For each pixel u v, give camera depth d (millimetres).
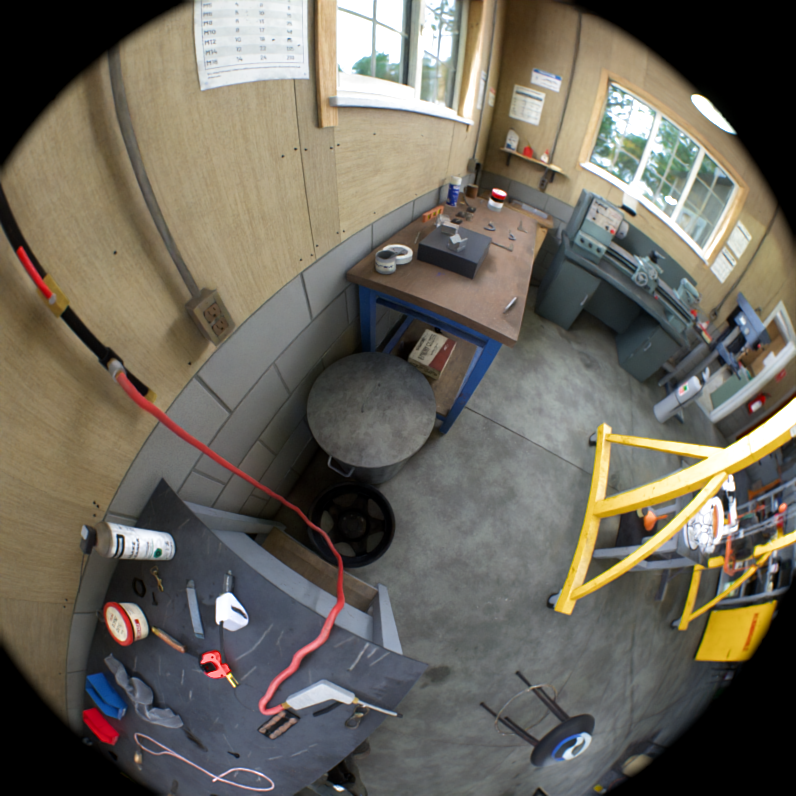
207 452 424
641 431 1522
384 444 845
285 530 1228
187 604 339
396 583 1119
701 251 747
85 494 263
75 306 174
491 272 880
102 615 226
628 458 1413
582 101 536
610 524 1193
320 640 325
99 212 135
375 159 598
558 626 918
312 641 339
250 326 584
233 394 637
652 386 1771
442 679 830
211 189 287
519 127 1114
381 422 866
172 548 386
